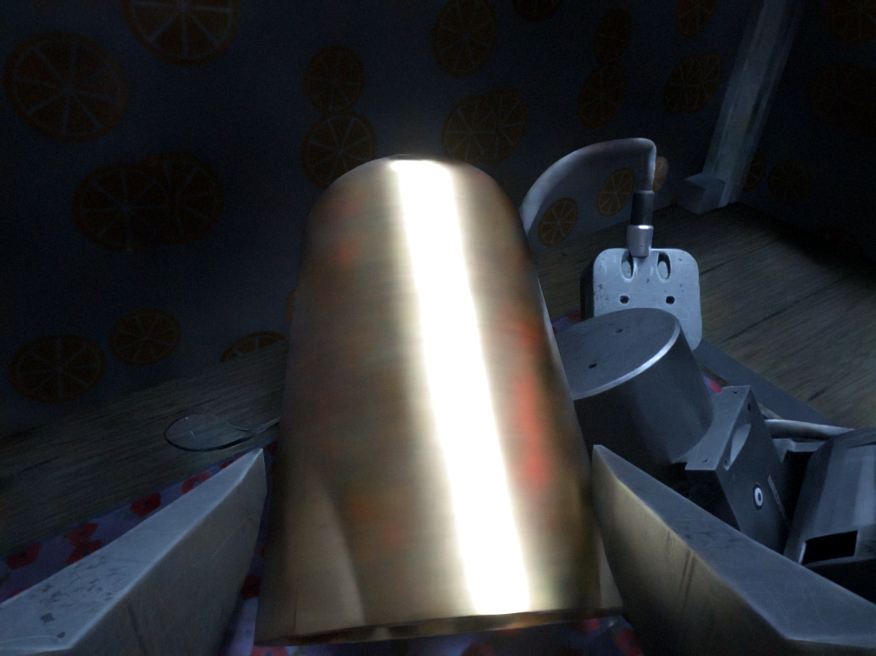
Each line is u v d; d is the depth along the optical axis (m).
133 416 0.479
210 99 0.416
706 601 0.082
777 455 0.216
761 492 0.199
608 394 0.186
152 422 0.474
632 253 0.269
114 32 0.366
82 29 0.357
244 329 0.528
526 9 0.518
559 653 0.340
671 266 0.268
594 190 0.692
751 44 0.690
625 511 0.104
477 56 0.515
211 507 0.097
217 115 0.424
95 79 0.373
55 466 0.438
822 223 0.724
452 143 0.548
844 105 0.665
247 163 0.453
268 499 0.418
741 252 0.699
